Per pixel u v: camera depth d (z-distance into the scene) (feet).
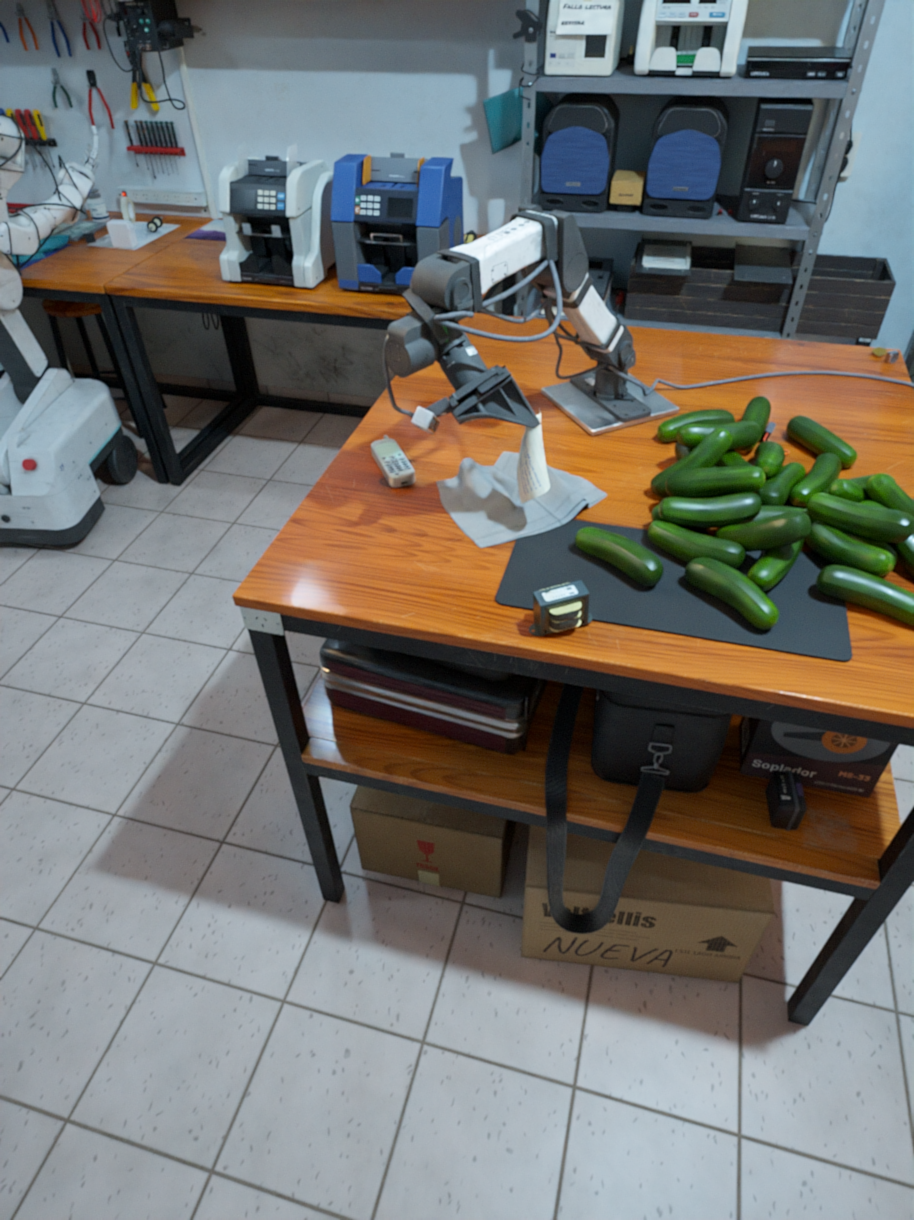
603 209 7.882
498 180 8.838
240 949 5.504
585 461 4.579
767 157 7.185
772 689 3.226
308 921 5.647
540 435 3.760
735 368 5.449
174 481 9.940
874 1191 4.401
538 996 5.225
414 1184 4.469
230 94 9.003
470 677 4.297
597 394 4.983
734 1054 4.938
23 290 8.648
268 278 8.033
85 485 8.926
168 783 6.571
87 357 12.126
